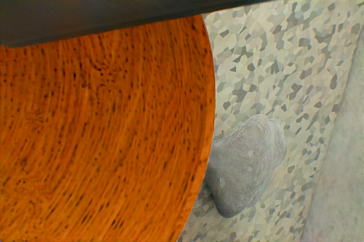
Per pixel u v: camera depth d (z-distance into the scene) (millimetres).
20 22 65
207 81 180
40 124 206
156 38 183
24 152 207
